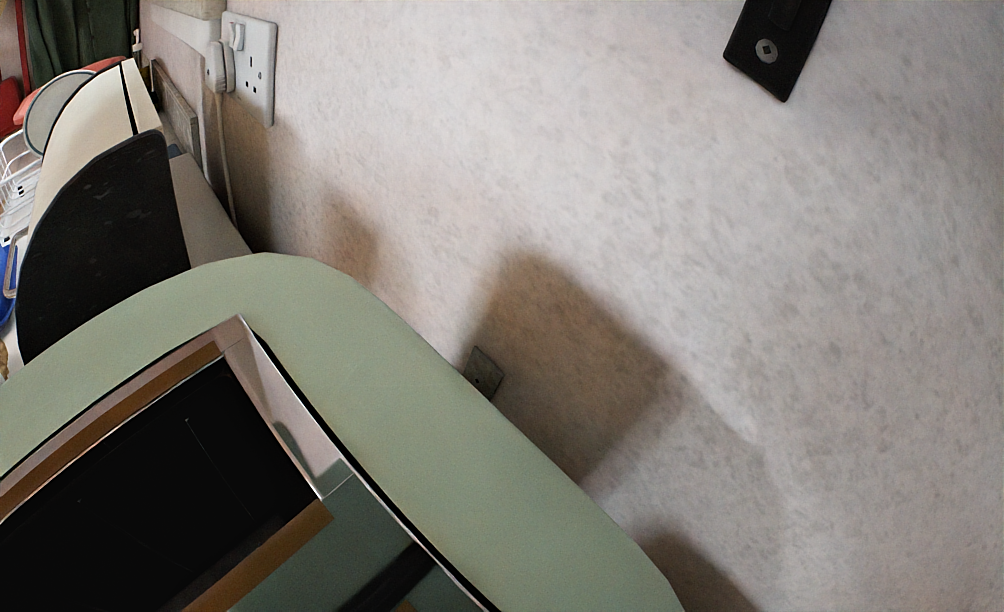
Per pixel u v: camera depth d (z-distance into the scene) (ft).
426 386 0.247
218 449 0.261
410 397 0.239
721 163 0.296
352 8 0.537
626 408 0.510
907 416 0.198
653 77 0.305
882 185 0.170
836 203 0.218
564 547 0.201
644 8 0.272
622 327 0.466
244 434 0.279
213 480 0.276
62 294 0.562
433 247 0.666
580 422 0.585
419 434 0.225
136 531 0.215
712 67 0.257
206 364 0.207
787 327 0.303
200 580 0.309
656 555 0.566
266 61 0.766
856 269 0.221
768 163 0.259
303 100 0.767
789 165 0.243
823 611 0.320
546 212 0.478
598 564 0.198
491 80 0.442
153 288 0.232
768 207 0.277
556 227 0.477
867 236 0.201
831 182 0.214
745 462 0.391
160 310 0.222
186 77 1.508
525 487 0.220
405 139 0.600
